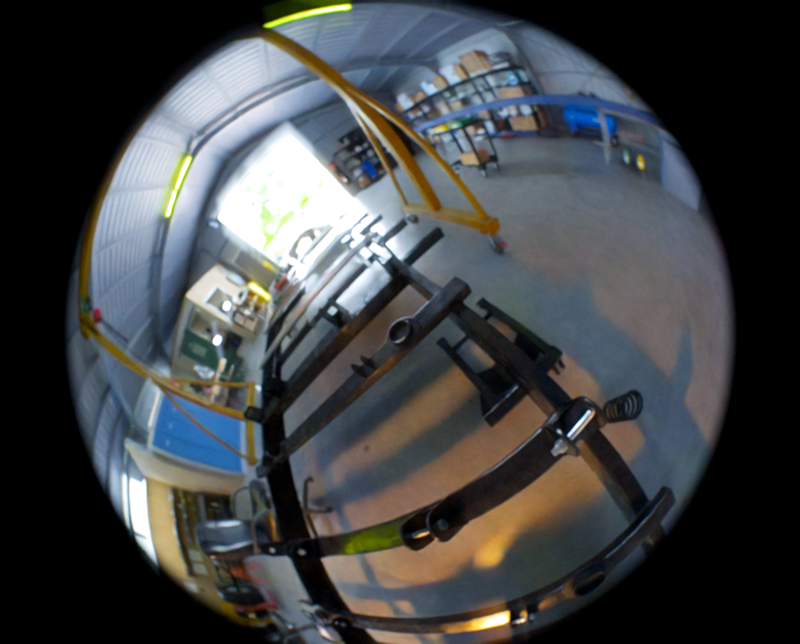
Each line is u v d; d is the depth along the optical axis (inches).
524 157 70.20
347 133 169.67
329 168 198.30
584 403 8.86
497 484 12.97
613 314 26.12
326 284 54.55
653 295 18.25
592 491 14.88
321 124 147.88
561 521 15.26
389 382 54.17
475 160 73.08
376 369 25.53
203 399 59.43
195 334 135.35
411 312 62.00
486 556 18.41
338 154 190.97
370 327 70.03
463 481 31.34
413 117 152.47
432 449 38.63
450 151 131.14
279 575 28.64
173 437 47.75
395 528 14.89
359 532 16.20
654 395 13.38
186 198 82.31
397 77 96.75
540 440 12.88
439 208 60.99
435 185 104.13
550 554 11.37
